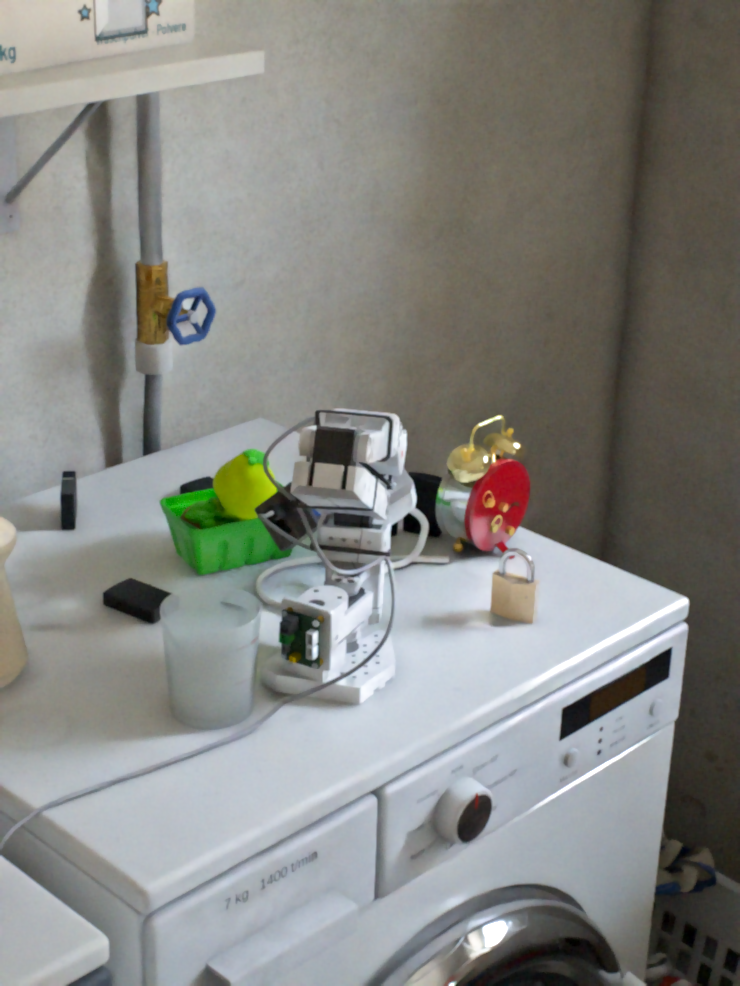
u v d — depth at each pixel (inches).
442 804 53.19
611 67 87.21
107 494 66.84
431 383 84.91
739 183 87.30
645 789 62.71
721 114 86.93
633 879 64.19
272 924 49.35
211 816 48.30
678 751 100.56
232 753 51.13
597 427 96.15
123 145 67.38
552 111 85.02
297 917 49.65
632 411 96.07
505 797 55.97
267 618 58.46
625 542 99.02
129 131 67.38
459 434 87.69
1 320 65.88
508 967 55.96
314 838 49.54
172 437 73.93
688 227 90.16
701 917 91.28
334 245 77.24
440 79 78.75
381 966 54.82
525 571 62.04
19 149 64.10
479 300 85.54
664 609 59.84
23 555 62.09
